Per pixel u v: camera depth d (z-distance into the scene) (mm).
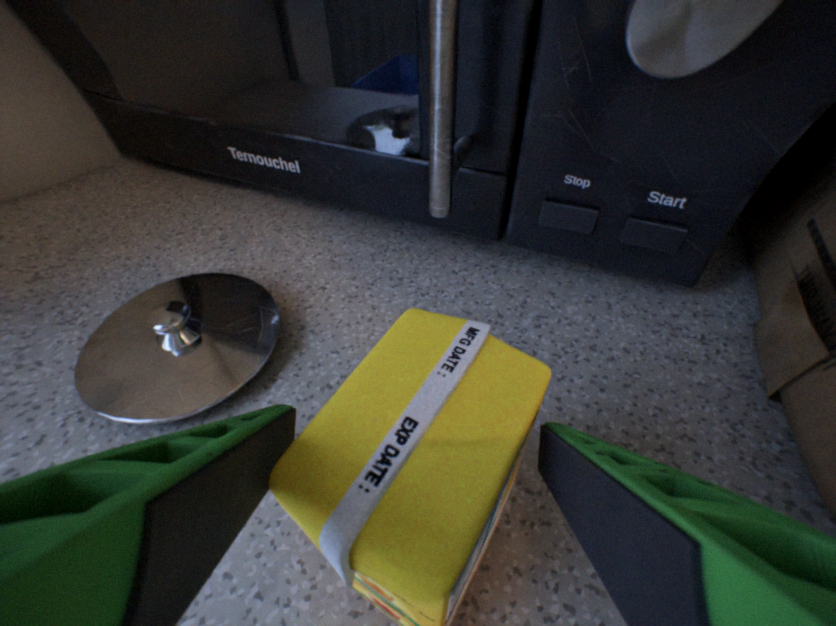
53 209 341
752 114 179
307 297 266
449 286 270
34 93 350
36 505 52
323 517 77
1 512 50
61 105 362
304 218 326
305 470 84
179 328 216
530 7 184
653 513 53
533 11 187
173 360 217
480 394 95
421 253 294
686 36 154
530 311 253
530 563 162
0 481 193
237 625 152
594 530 69
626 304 255
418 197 276
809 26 164
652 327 242
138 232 318
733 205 203
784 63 169
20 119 347
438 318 111
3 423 212
